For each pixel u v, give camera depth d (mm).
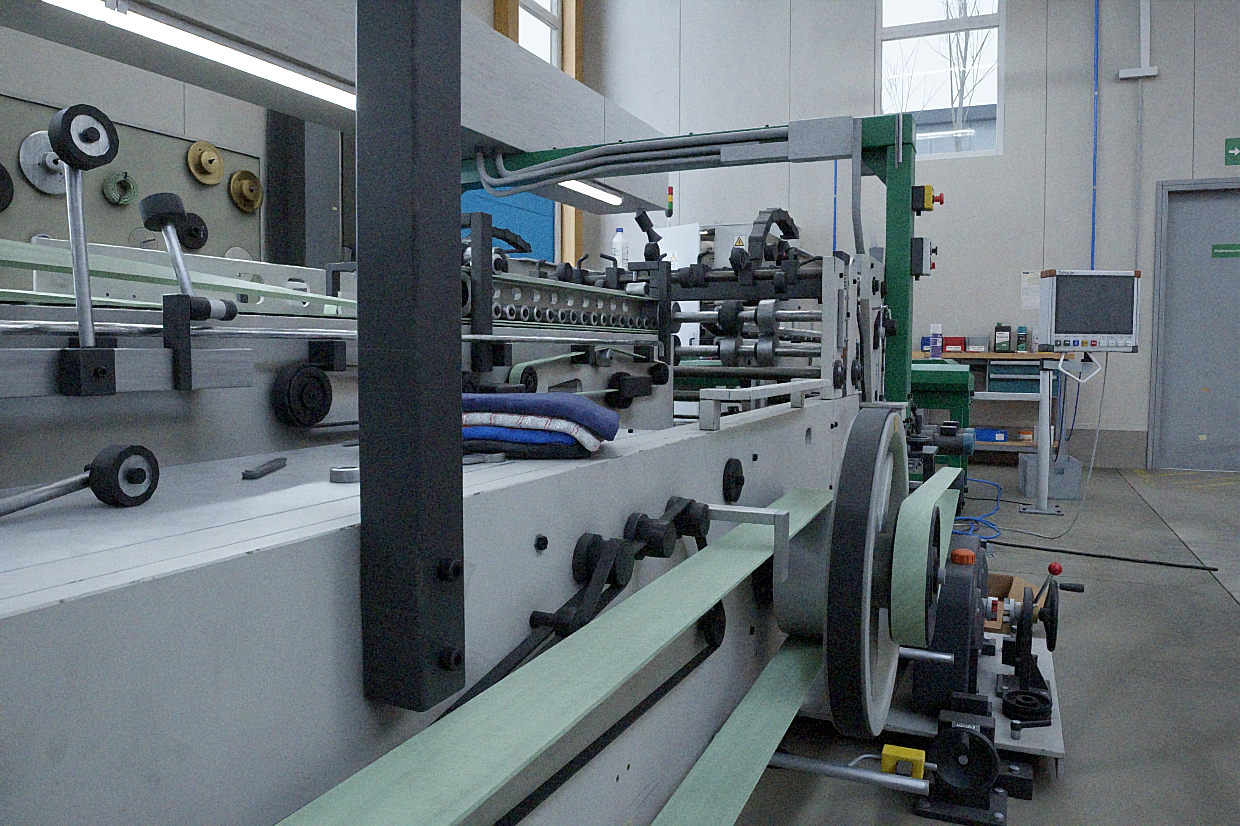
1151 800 1569
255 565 476
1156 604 2834
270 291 1013
